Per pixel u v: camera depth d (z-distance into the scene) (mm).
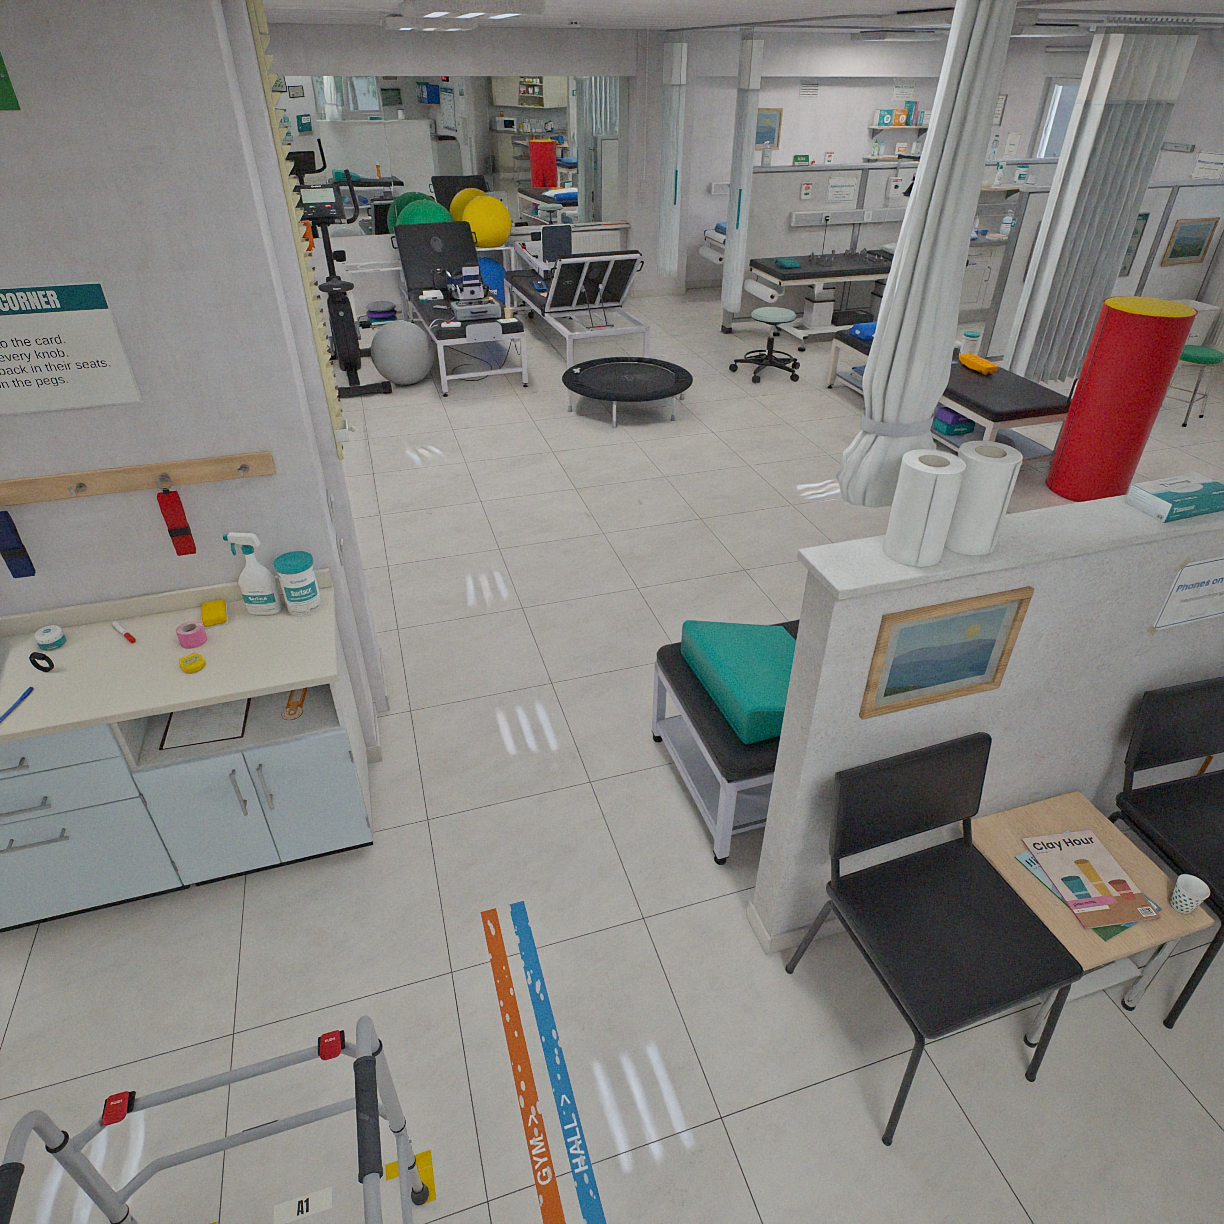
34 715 2077
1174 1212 1874
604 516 4726
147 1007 2266
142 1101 1461
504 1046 2182
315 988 2315
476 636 3734
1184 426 5938
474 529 4586
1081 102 4904
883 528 4622
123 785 2239
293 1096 2074
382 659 3459
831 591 1677
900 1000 1811
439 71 7413
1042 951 1890
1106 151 5026
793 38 8170
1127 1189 1912
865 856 2295
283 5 4626
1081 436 4741
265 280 2085
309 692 2506
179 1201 1882
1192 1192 1908
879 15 5115
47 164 1827
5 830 2201
